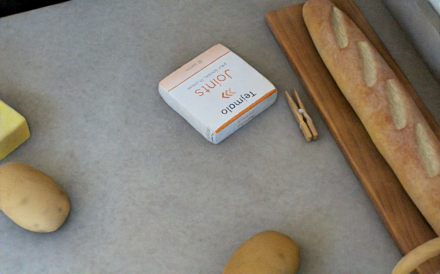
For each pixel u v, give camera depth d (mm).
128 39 1061
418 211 892
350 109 974
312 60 1019
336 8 1027
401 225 882
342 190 927
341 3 1077
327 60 992
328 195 923
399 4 1054
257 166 946
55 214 867
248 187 929
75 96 1006
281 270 815
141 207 914
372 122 925
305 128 963
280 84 1017
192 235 893
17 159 952
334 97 984
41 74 1027
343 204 916
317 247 884
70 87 1015
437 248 629
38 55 1045
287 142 966
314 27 1016
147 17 1084
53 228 872
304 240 889
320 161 950
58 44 1056
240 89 980
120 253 880
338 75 972
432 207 860
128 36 1064
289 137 970
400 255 879
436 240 631
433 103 1000
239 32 1068
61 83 1018
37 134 973
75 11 1091
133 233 895
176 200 919
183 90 979
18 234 894
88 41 1059
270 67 1033
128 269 869
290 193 924
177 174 939
